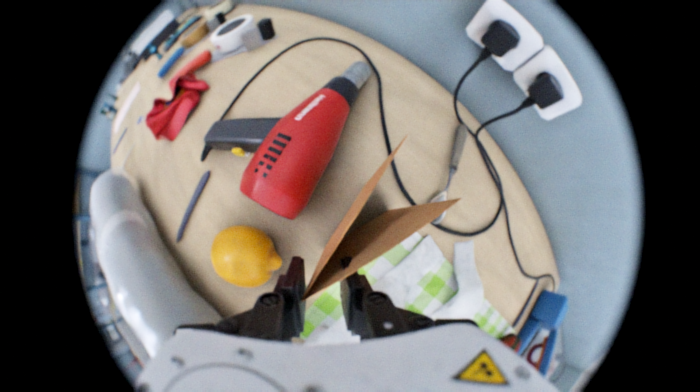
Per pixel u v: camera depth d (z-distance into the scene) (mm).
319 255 229
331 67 241
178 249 198
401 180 246
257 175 147
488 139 271
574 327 270
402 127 250
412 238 243
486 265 260
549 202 240
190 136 207
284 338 60
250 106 224
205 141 179
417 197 247
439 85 264
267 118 184
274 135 158
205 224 209
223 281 209
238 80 221
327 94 179
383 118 240
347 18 227
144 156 184
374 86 248
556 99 82
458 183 257
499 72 156
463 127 240
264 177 148
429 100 259
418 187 248
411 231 91
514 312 271
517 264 270
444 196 241
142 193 184
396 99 251
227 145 188
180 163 204
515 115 194
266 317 50
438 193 252
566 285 285
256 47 222
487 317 258
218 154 215
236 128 180
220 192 215
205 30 183
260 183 148
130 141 168
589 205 131
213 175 214
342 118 195
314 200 231
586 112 62
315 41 240
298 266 93
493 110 226
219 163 215
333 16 233
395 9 163
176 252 197
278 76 230
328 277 96
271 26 194
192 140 208
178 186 203
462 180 258
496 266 263
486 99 219
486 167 267
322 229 231
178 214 201
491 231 263
